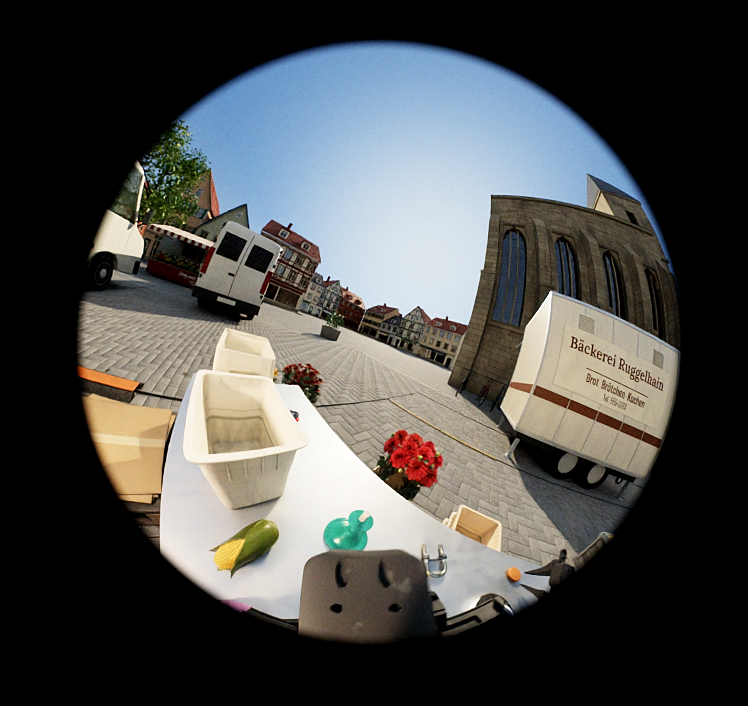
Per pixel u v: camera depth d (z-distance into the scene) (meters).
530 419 1.312
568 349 1.114
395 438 0.651
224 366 0.297
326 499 0.255
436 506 0.651
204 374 0.199
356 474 0.385
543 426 1.152
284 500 0.199
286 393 0.682
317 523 0.177
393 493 0.340
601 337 0.718
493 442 1.867
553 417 1.087
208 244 3.435
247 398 0.301
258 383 0.324
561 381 1.122
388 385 3.498
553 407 1.127
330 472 0.356
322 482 0.307
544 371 1.334
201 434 0.126
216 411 0.227
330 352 4.572
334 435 0.548
